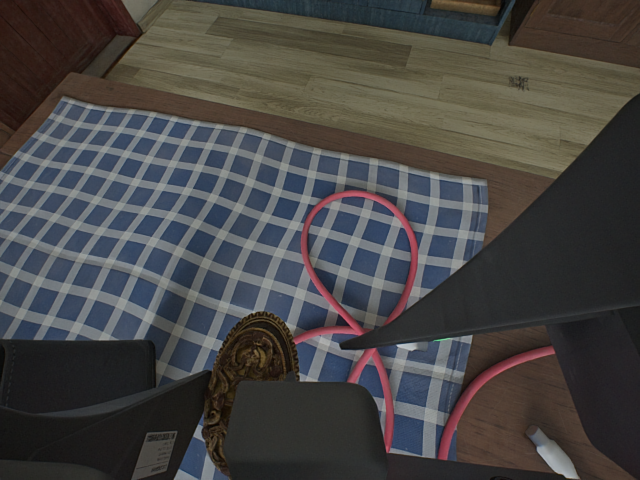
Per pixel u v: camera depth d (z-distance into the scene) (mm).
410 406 224
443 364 234
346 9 1540
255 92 1427
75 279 284
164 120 362
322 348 245
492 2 1434
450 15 1423
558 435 211
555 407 218
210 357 248
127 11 1564
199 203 310
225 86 1458
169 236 297
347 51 1507
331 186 308
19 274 290
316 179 313
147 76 1530
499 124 1256
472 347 239
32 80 1362
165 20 1728
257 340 133
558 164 1158
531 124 1246
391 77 1410
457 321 62
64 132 366
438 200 294
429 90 1361
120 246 296
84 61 1563
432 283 261
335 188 307
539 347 235
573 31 1302
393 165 312
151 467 92
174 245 292
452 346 239
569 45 1362
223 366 128
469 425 217
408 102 1338
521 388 225
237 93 1432
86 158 346
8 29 1221
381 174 310
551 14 1278
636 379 54
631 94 1282
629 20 1195
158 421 96
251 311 261
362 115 1323
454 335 64
